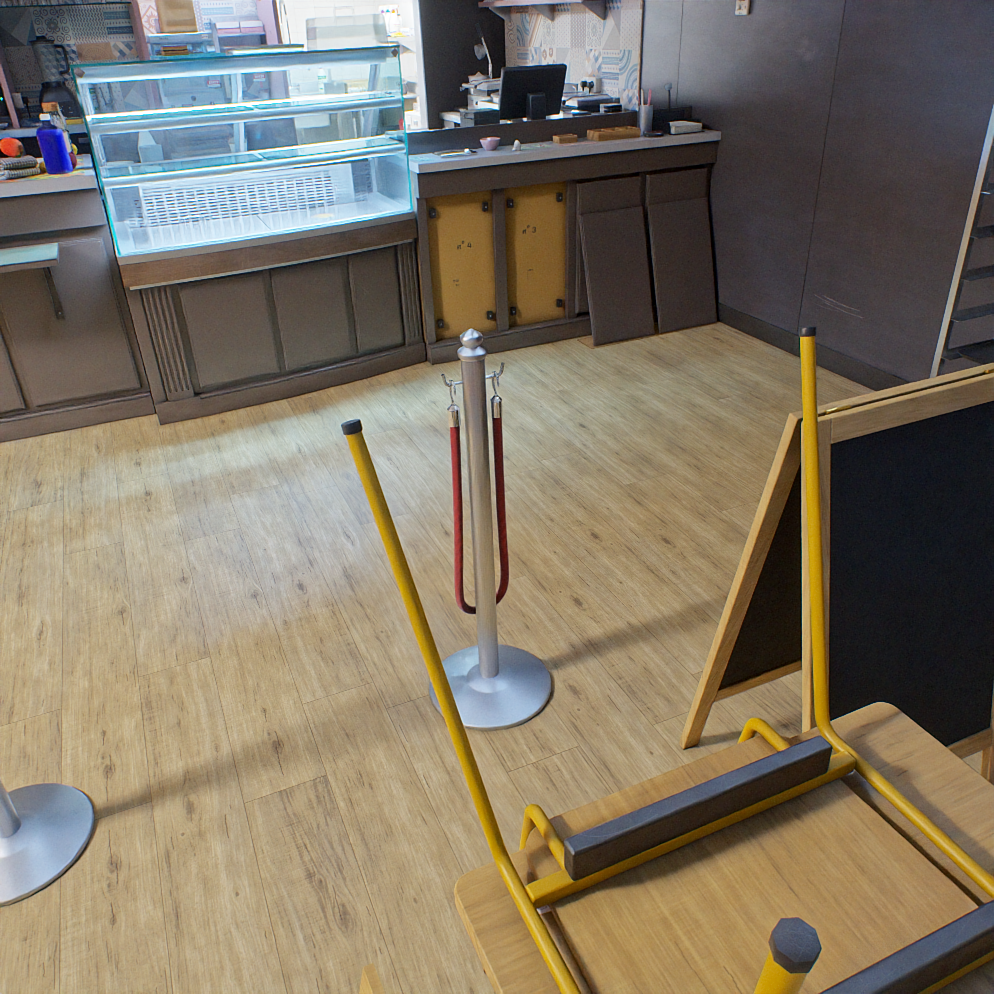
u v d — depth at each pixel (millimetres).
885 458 1430
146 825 1857
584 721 2077
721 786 873
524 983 779
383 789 1918
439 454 3370
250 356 3781
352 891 1697
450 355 4243
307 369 3960
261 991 1529
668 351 4270
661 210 4352
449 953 1577
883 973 700
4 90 4715
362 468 779
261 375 3848
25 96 5178
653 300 4672
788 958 327
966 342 3280
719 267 4542
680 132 4239
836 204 3709
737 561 2645
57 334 3541
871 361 3734
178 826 1852
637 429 3497
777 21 3774
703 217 4452
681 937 800
